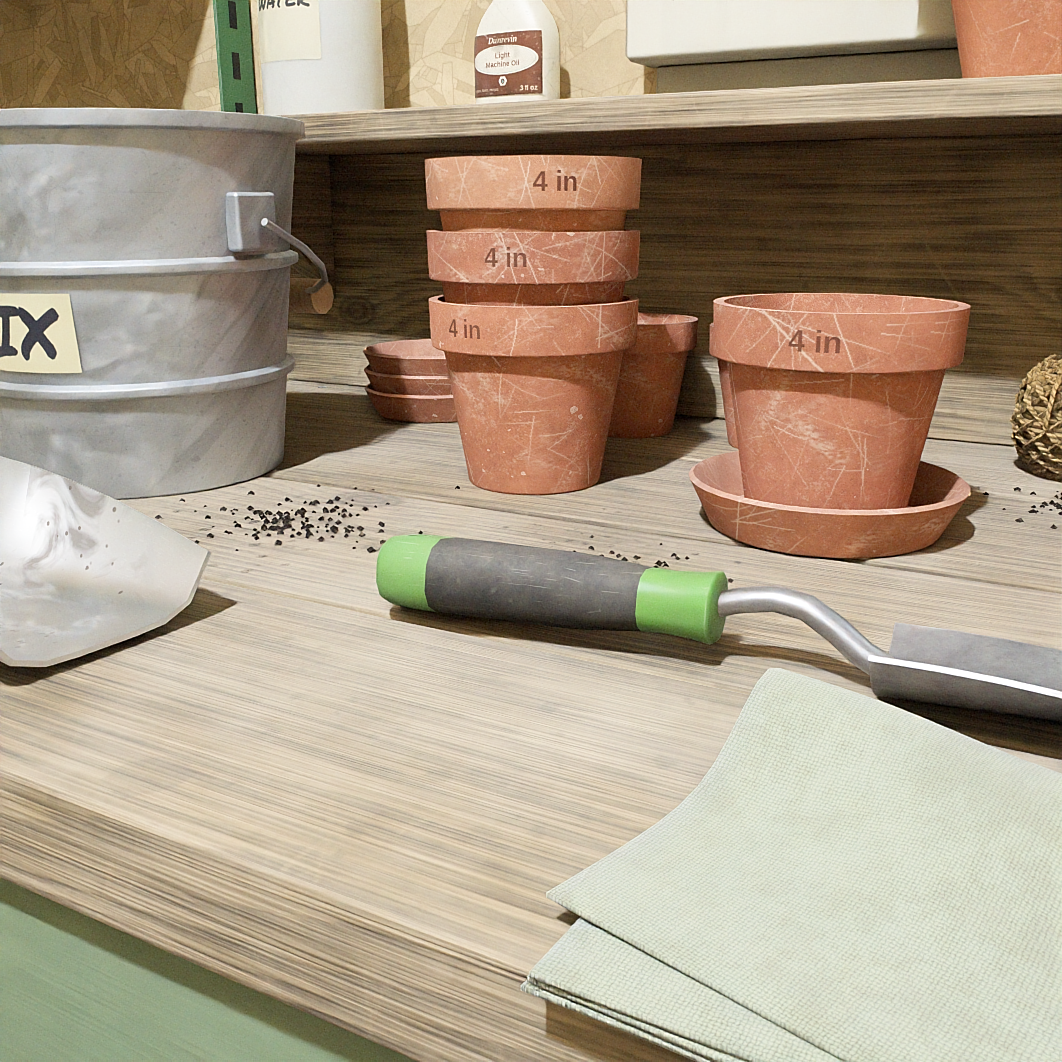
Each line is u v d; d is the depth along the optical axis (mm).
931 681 296
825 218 688
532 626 386
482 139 668
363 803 271
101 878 278
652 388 683
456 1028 228
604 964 204
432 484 581
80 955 311
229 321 552
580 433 551
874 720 259
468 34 798
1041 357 648
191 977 287
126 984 303
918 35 616
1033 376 590
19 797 287
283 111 751
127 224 508
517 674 345
